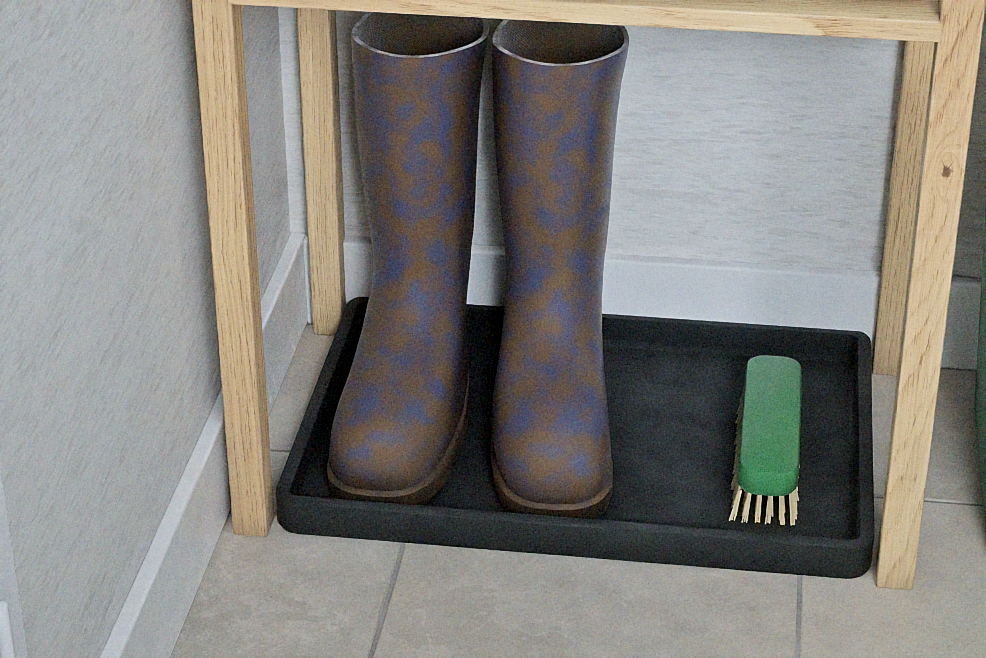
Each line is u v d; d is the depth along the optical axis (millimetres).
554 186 1850
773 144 2004
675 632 1748
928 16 1546
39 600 1433
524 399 1870
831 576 1803
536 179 1850
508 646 1733
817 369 2072
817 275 2051
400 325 1915
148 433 1666
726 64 1969
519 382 1884
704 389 2042
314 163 2040
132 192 1579
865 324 2071
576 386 1878
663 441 1968
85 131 1460
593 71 1797
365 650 1729
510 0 1573
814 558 1795
